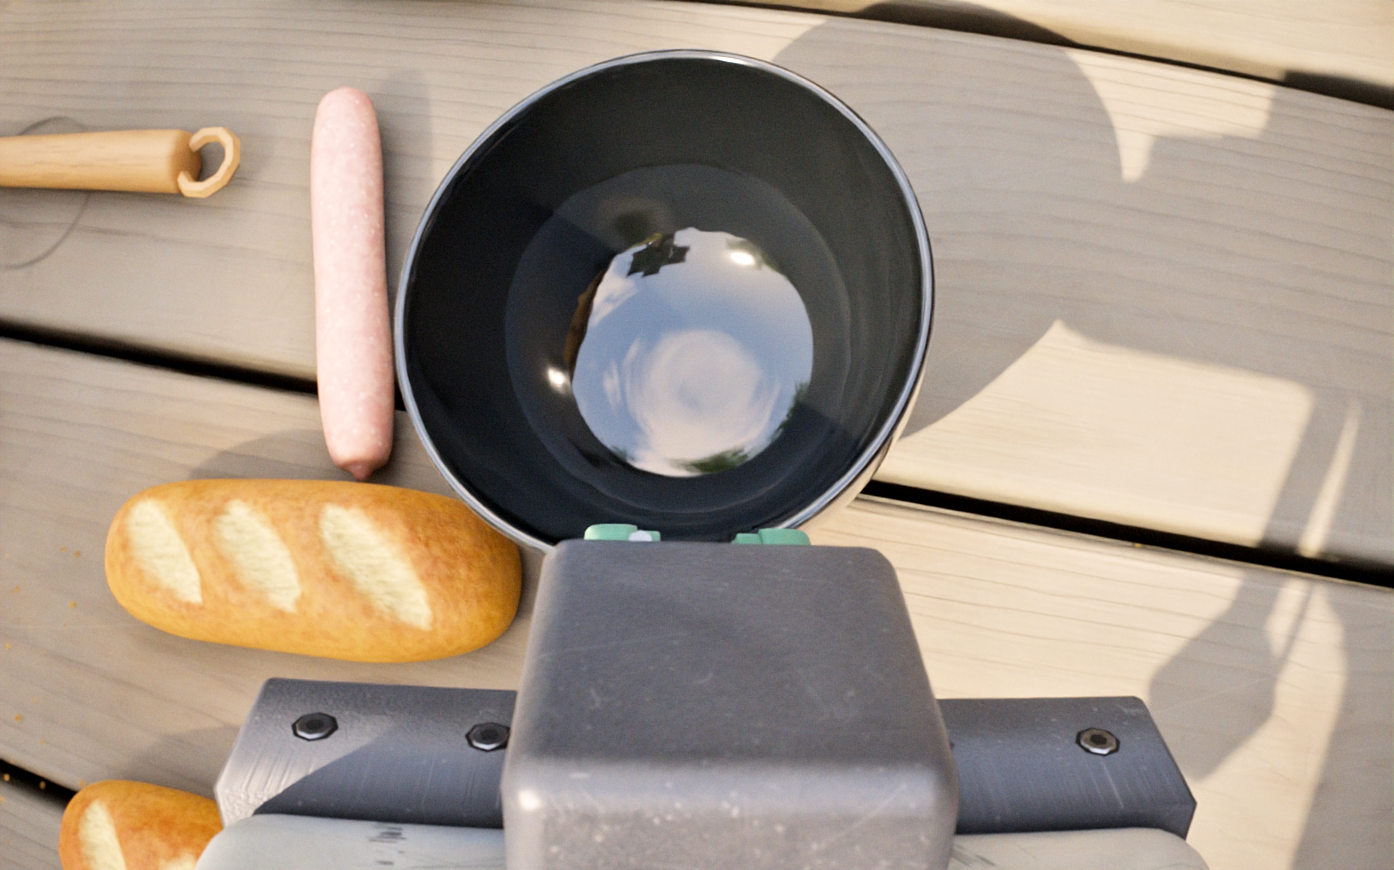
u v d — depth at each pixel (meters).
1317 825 0.294
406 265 0.275
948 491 0.343
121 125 0.415
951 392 0.340
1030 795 0.113
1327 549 0.313
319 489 0.331
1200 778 0.303
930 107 0.361
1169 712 0.309
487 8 0.397
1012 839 0.107
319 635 0.321
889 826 0.082
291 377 0.391
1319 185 0.335
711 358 0.325
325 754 0.113
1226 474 0.321
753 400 0.320
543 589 0.103
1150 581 0.318
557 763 0.081
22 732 0.363
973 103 0.359
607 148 0.304
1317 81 0.351
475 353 0.301
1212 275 0.335
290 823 0.103
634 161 0.309
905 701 0.089
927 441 0.337
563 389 0.321
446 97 0.391
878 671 0.093
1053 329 0.339
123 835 0.309
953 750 0.119
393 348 0.372
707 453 0.318
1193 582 0.316
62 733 0.361
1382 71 0.340
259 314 0.383
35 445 0.388
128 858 0.305
